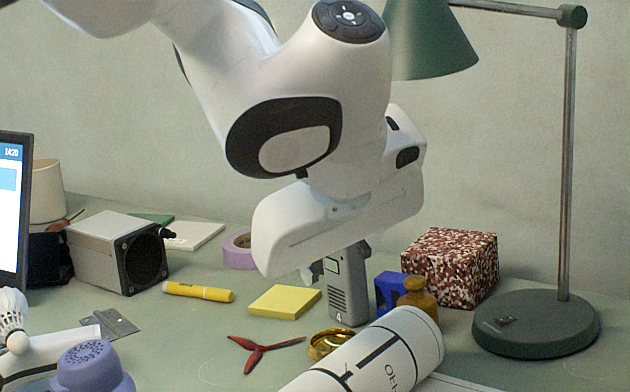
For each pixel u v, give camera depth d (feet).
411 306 4.026
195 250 5.580
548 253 4.771
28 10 6.846
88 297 5.164
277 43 3.270
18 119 7.267
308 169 3.430
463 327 4.365
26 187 5.058
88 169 6.894
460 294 4.493
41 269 5.409
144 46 6.196
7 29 7.058
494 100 4.736
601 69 4.360
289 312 4.630
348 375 3.622
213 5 3.221
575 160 4.553
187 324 4.730
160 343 4.582
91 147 6.807
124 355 4.517
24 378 4.223
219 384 4.170
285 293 4.826
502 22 4.602
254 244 3.609
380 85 3.178
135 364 4.424
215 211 6.185
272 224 3.500
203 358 4.398
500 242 4.926
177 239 5.686
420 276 4.316
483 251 4.556
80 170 6.955
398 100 5.088
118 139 6.599
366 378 3.647
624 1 4.216
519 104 4.658
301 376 3.633
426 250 4.592
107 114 6.603
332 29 3.065
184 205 6.355
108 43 6.405
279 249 3.508
